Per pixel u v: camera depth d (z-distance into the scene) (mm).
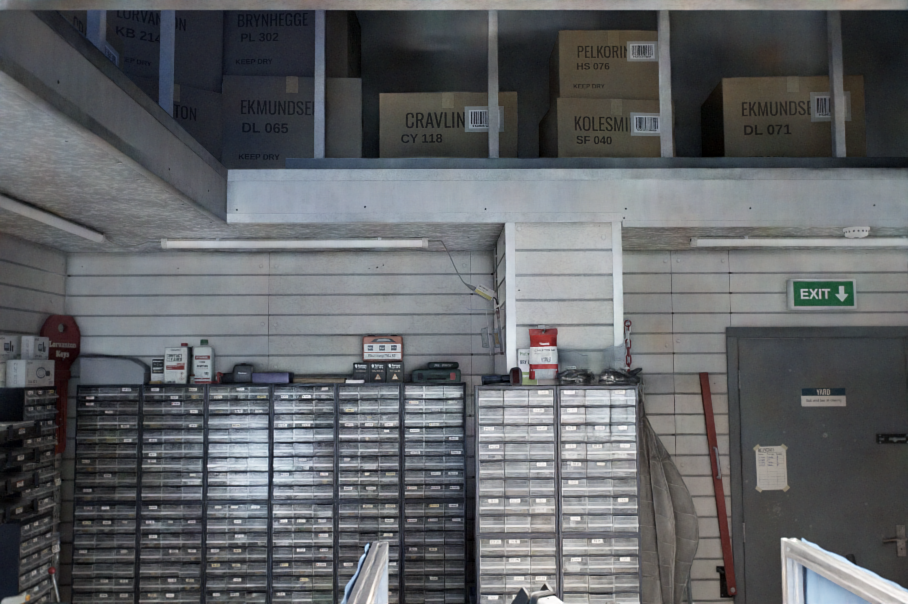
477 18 4458
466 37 4450
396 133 3765
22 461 3293
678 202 3482
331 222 3460
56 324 4089
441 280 4332
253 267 4326
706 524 4255
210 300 4311
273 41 3733
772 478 4277
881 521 4268
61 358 4119
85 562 4064
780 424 4299
